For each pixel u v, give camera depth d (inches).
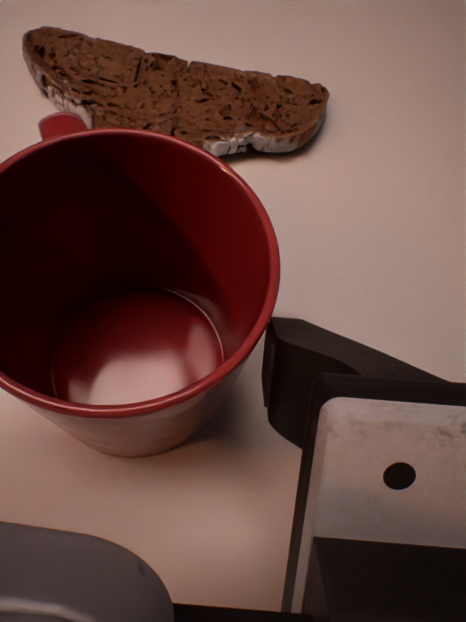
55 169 4.84
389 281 9.00
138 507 6.65
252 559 6.57
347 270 8.97
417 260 9.32
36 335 6.41
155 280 7.89
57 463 6.75
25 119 9.46
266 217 4.50
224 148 9.20
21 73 10.00
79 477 6.71
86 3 11.32
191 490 6.85
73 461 6.79
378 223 9.60
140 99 9.52
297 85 10.17
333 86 11.29
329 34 12.18
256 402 7.57
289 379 3.59
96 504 6.59
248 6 12.20
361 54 12.00
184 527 6.62
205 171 4.93
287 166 9.93
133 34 11.07
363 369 3.02
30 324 6.11
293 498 7.00
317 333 3.92
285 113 9.83
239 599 6.33
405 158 10.55
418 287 9.04
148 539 6.49
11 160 4.37
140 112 9.35
